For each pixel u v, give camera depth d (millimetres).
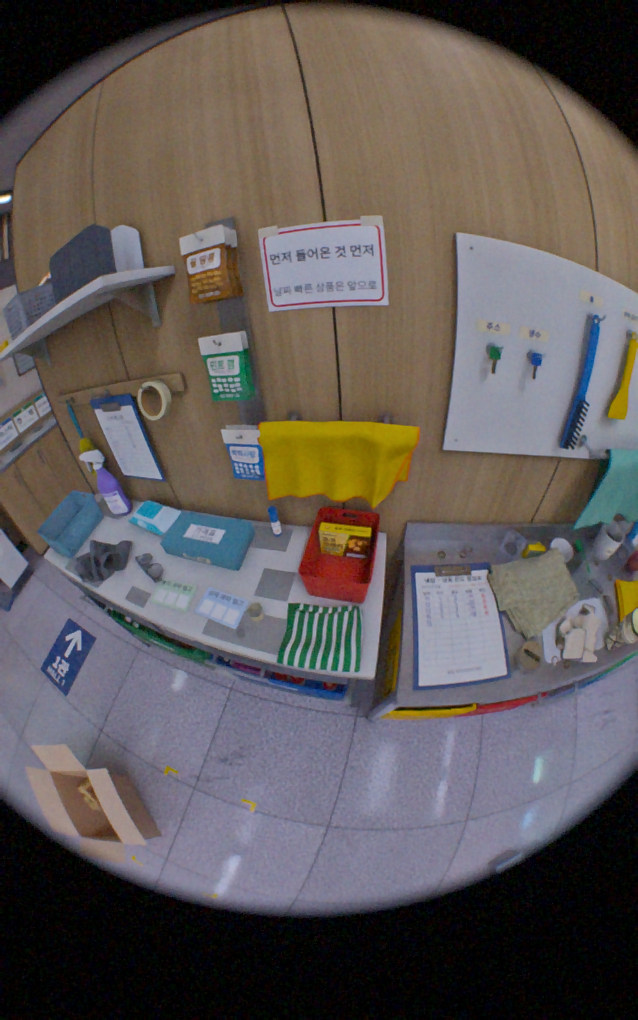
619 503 394
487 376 443
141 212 383
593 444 429
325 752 775
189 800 513
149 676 1078
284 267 430
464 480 597
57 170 261
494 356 398
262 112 233
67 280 389
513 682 351
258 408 601
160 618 578
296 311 477
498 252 310
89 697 884
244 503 810
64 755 360
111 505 868
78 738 631
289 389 573
